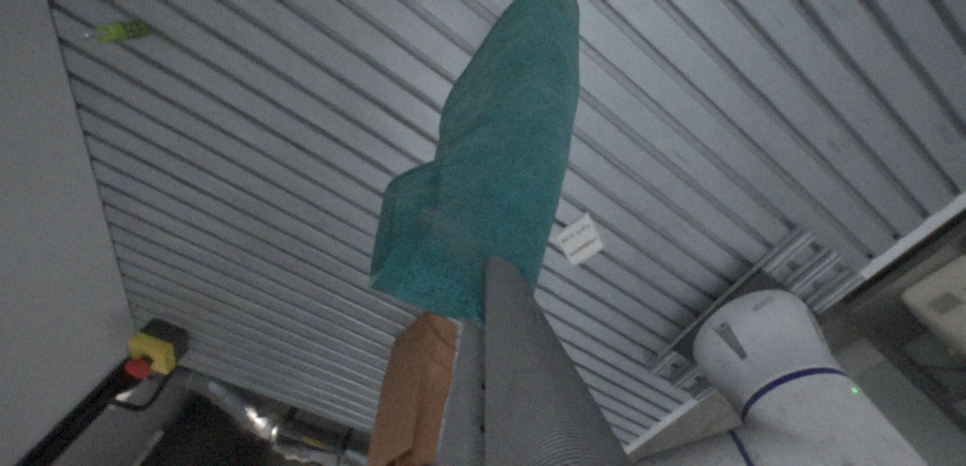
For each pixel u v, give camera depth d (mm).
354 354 672
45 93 392
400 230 89
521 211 93
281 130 432
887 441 352
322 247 531
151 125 436
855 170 425
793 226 486
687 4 341
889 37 358
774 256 489
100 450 1541
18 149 385
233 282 581
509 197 97
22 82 368
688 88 394
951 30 353
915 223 461
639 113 400
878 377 1533
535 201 96
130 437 1719
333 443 1805
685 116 400
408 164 449
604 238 497
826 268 483
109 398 625
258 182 474
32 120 388
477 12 360
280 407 2231
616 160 445
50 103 400
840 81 372
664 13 346
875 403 1515
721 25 349
